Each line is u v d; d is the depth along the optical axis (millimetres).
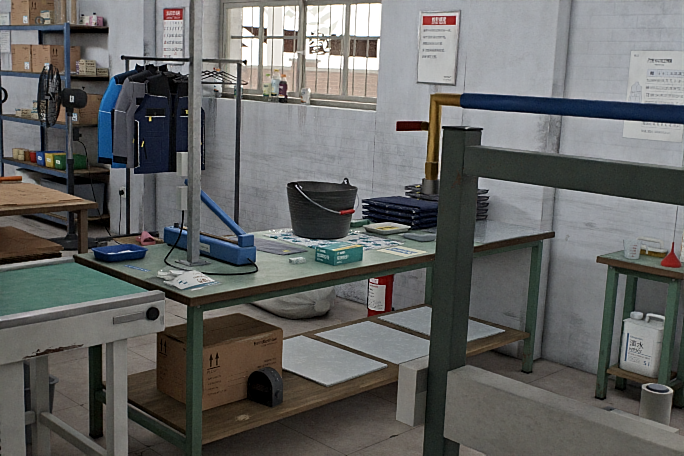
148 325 2758
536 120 4420
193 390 2892
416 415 1245
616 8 4177
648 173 976
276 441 3484
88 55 7865
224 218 3314
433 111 1205
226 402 3280
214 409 3224
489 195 4677
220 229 6674
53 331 2525
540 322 4622
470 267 1213
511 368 4494
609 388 4262
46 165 7759
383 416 3787
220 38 6681
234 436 3514
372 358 3883
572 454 1078
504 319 4687
